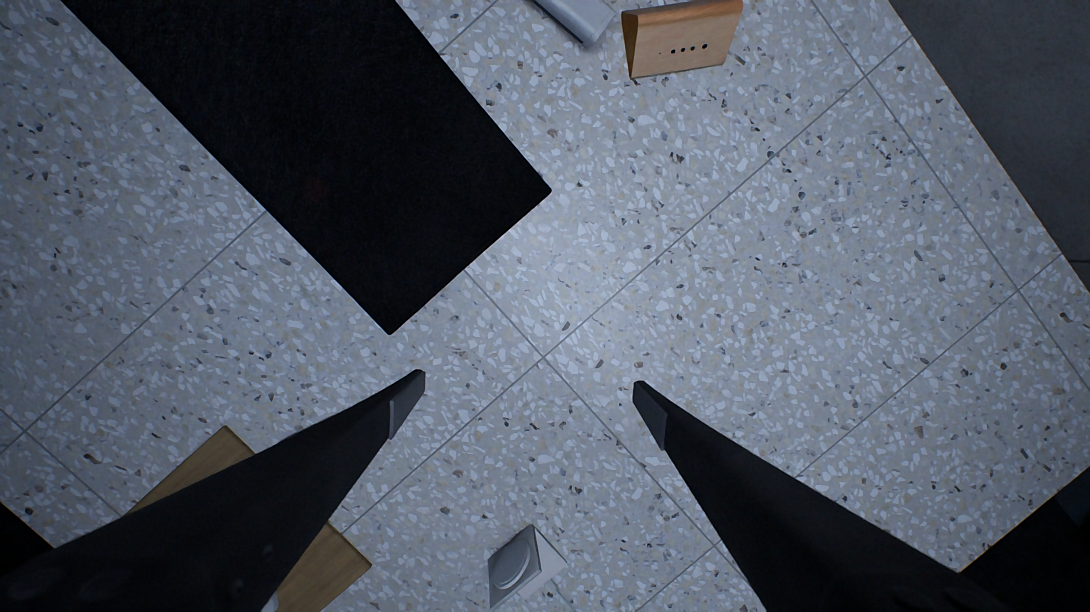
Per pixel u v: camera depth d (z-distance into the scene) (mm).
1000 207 619
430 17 551
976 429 654
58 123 542
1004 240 624
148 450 592
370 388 599
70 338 570
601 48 566
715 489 103
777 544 78
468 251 581
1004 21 683
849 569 66
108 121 544
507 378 607
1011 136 799
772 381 629
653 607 658
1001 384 649
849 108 592
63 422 582
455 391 605
